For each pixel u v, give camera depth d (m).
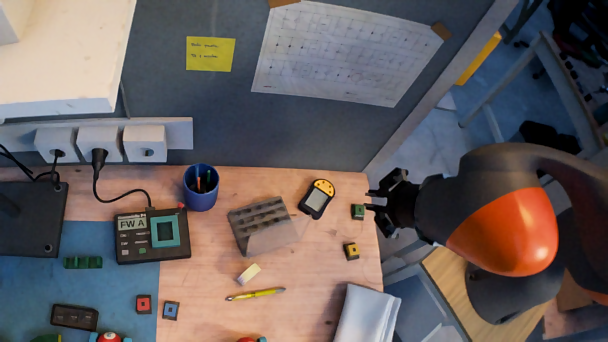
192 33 0.496
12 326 0.760
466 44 0.435
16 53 0.231
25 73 0.223
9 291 0.789
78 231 0.838
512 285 0.665
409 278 1.302
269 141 0.776
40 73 0.222
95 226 0.842
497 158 0.312
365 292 0.741
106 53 0.226
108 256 0.816
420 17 0.412
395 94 0.582
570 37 1.598
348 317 0.714
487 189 0.319
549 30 2.367
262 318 0.762
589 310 1.143
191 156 0.854
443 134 1.841
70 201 0.868
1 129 0.719
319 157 0.827
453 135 1.840
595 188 0.239
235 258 0.810
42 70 0.223
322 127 0.710
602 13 2.087
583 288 0.477
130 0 0.249
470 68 0.494
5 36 0.228
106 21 0.239
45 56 0.228
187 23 0.477
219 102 0.655
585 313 1.140
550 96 2.007
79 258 0.805
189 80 0.599
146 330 0.756
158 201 0.863
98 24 0.238
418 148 1.804
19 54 0.231
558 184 1.046
